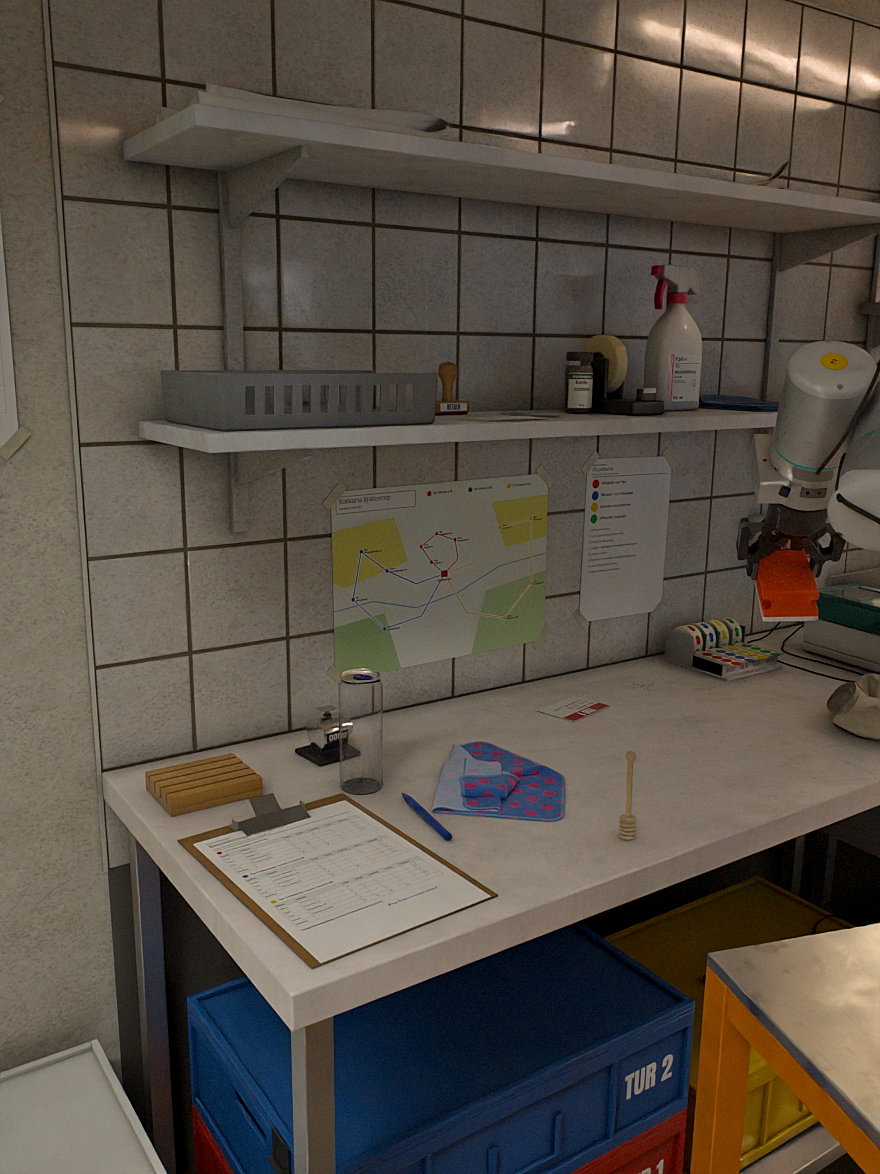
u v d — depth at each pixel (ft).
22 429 4.166
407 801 4.323
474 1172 4.163
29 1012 4.683
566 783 4.568
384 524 5.216
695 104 5.825
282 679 5.067
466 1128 4.053
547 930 3.610
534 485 5.712
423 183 4.632
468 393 5.349
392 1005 4.727
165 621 4.670
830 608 6.413
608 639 6.279
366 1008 4.704
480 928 3.426
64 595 4.402
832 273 6.772
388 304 4.986
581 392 5.161
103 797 4.675
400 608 5.372
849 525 3.611
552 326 5.569
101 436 4.350
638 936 6.353
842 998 3.439
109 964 4.858
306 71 4.533
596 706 5.555
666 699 5.698
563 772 4.688
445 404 4.945
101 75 4.075
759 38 5.999
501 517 5.626
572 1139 4.472
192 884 3.714
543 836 4.064
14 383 4.115
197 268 4.437
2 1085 4.488
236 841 3.973
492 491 5.557
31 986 4.664
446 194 4.946
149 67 4.168
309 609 5.075
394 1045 4.454
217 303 4.516
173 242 4.361
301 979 3.122
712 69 5.845
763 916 6.594
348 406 4.080
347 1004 3.173
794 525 4.294
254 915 3.474
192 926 5.066
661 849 3.966
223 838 3.996
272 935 3.356
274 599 4.956
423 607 5.453
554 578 5.935
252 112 3.584
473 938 3.417
